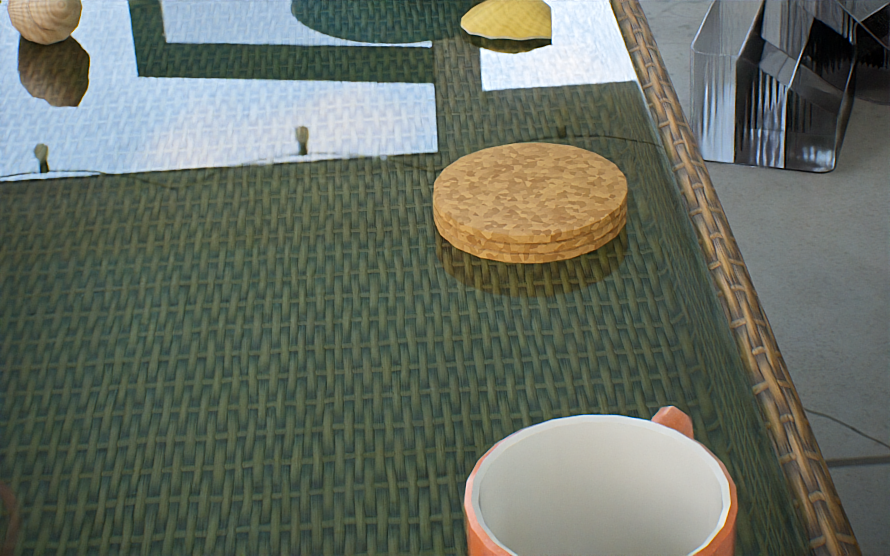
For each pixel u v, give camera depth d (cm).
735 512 52.1
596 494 57.7
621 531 58.1
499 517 56.0
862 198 178.4
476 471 54.4
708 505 54.8
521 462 56.2
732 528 51.8
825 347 155.1
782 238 172.2
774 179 182.9
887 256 168.2
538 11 108.0
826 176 182.9
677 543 57.0
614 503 57.8
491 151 90.4
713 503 54.3
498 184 87.2
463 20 109.2
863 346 154.9
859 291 162.9
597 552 58.7
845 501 136.3
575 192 86.1
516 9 107.9
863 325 157.9
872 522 133.9
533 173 88.0
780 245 171.0
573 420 56.5
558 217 84.0
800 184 181.7
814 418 146.0
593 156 89.3
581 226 83.2
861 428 144.4
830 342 155.8
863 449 141.9
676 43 214.9
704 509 55.1
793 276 165.9
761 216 176.2
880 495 136.7
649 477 56.8
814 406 147.5
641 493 57.2
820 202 178.1
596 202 85.1
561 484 57.4
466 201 85.8
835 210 176.5
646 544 58.0
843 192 179.7
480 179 87.8
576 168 88.3
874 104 197.2
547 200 85.5
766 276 166.1
